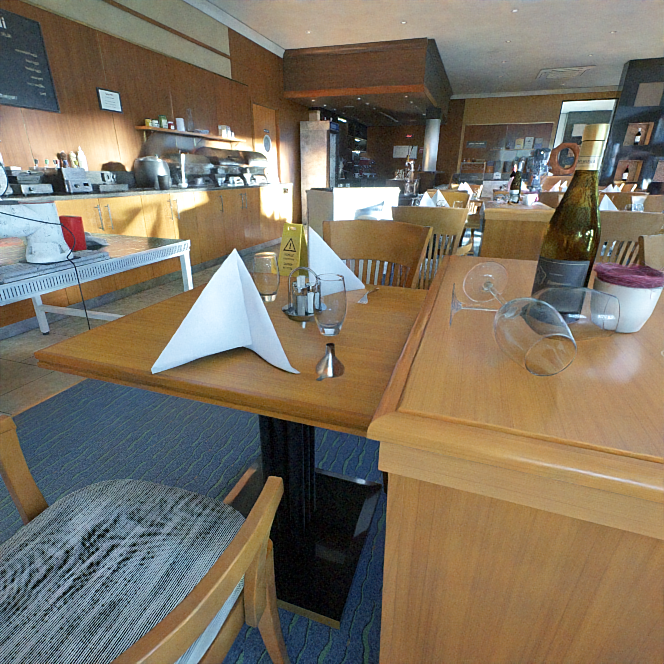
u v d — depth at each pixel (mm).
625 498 373
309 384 710
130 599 615
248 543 515
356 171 11202
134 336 904
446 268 1090
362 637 1022
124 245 2056
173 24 4626
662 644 450
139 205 3604
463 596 525
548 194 4414
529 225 2815
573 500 391
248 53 6078
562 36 6155
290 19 5535
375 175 12150
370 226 1715
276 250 5856
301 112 8044
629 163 8131
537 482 397
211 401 708
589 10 5181
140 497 804
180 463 1609
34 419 1881
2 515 1369
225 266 789
